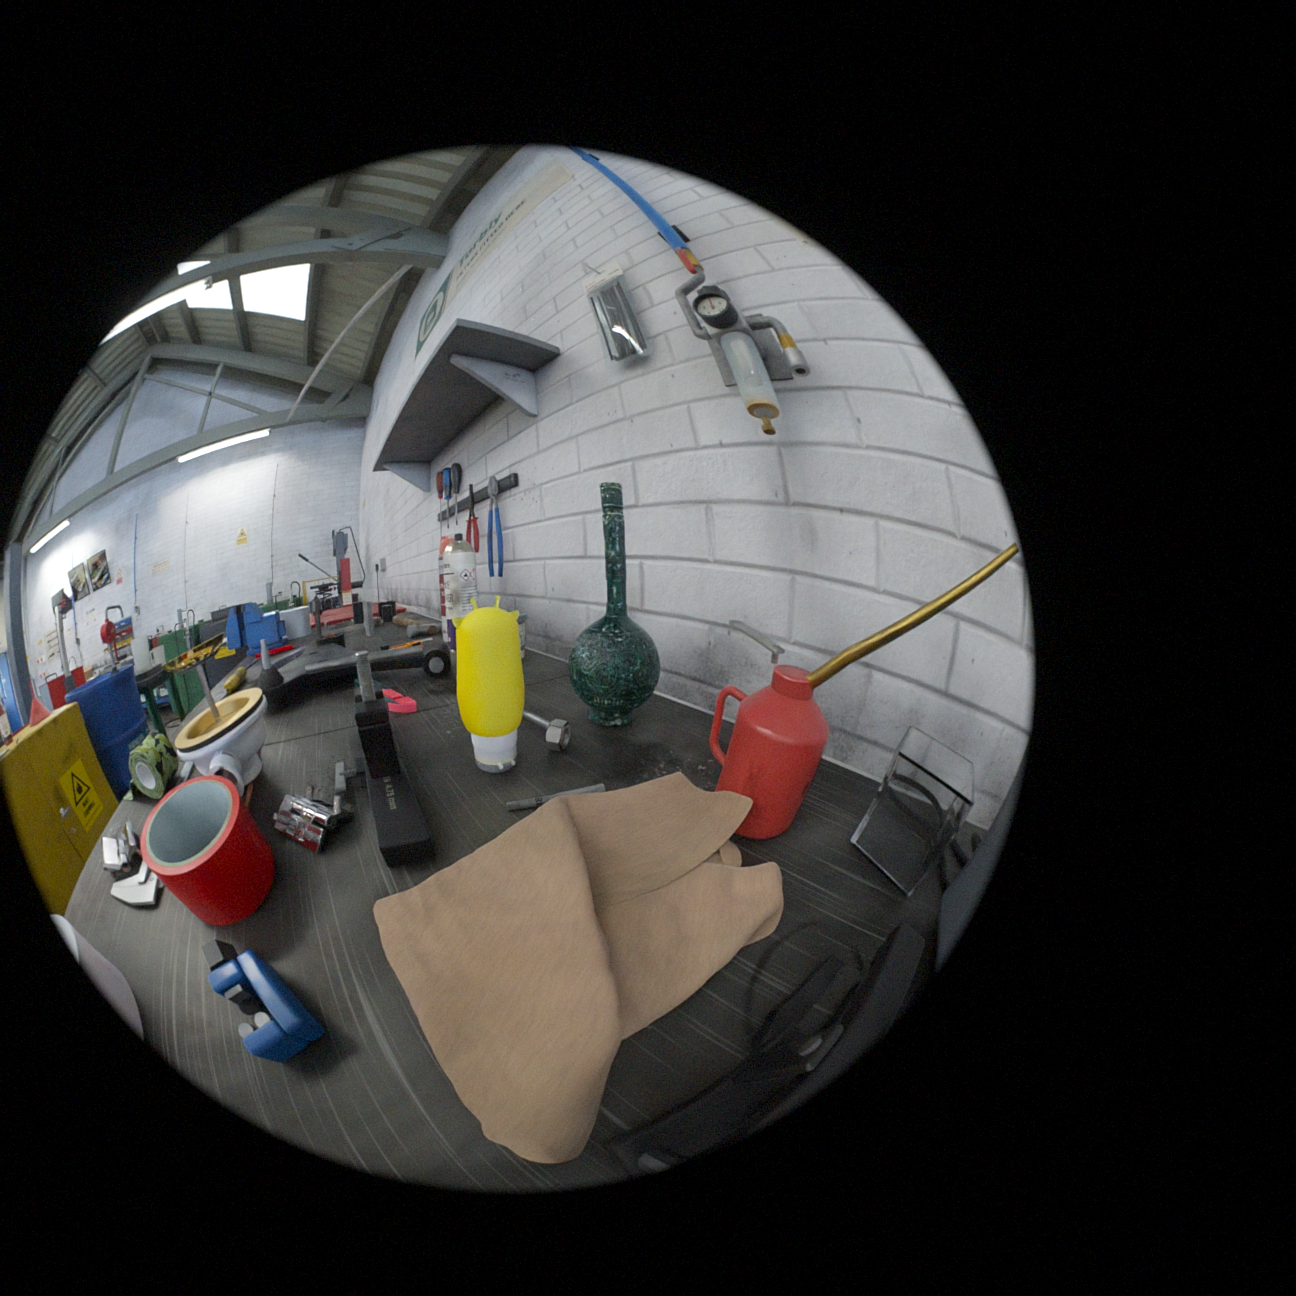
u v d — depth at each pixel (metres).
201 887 0.064
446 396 0.544
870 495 0.101
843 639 0.178
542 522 0.572
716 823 0.145
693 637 0.360
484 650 0.221
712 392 0.210
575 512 0.492
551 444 0.490
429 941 0.095
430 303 0.820
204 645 0.157
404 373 1.309
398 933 0.097
